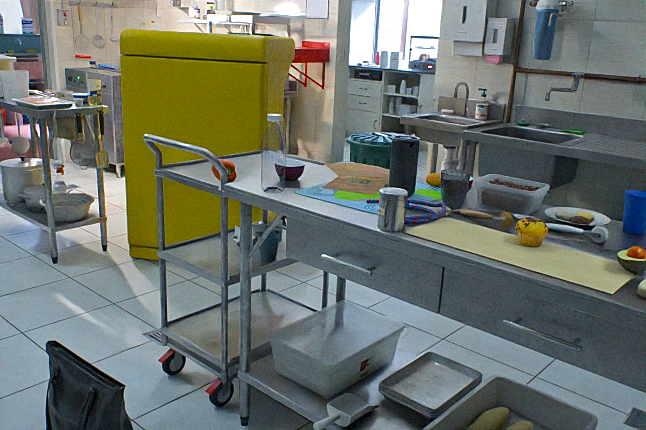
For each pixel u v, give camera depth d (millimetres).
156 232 3608
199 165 2373
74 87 5667
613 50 3251
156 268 3564
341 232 1657
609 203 3411
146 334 2819
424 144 7342
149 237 3625
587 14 3303
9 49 8047
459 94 3896
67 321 2900
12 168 3864
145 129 3453
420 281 1525
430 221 1654
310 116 4782
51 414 2102
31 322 2875
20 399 2299
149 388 2404
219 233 2581
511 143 3088
